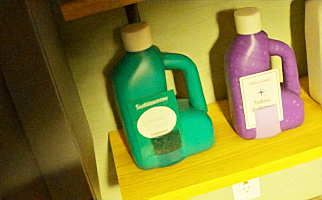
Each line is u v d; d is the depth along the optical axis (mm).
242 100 881
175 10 971
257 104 885
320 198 1256
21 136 693
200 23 993
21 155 707
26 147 702
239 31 851
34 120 677
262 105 887
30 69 644
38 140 692
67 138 700
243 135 922
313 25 895
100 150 1080
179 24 986
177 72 1032
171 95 849
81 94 1013
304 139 890
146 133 868
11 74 642
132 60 829
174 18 978
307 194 1259
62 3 669
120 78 831
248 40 845
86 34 958
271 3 1003
